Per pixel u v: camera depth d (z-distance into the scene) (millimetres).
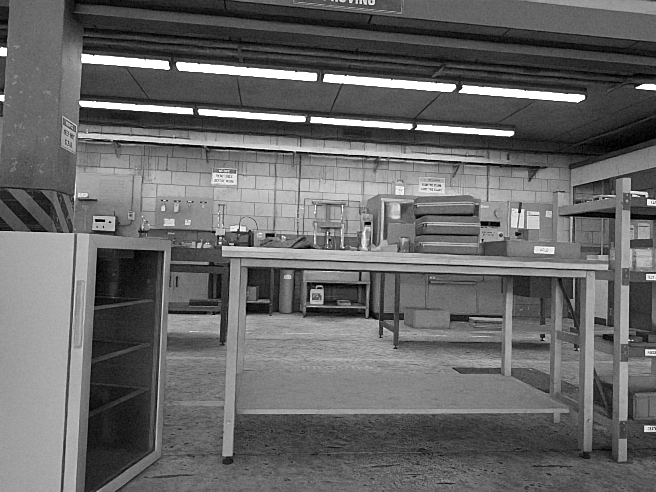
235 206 7062
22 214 3611
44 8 3674
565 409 2132
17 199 3610
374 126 6748
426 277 6603
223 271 4299
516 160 7542
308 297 7152
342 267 1930
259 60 4947
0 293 1475
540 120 6642
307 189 7198
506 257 1971
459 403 2152
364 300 7239
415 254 1925
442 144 7393
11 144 3617
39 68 3657
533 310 7572
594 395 2303
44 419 1428
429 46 4176
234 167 7077
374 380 2510
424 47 4199
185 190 6983
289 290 6875
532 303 7574
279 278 7108
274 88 5754
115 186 6847
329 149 6935
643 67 4451
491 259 1963
